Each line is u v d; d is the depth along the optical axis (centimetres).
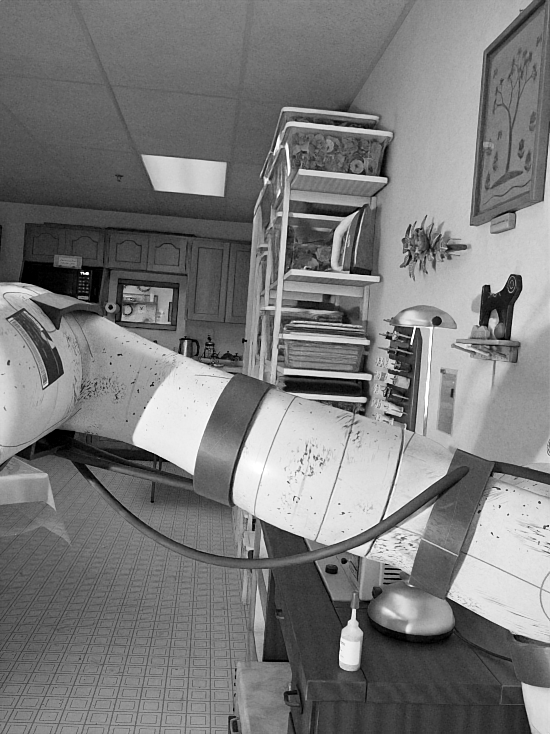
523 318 127.2
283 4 227.2
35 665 244.7
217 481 35.0
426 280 187.0
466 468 32.3
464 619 121.5
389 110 242.9
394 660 103.7
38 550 366.9
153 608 302.9
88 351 39.3
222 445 34.4
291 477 33.3
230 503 36.6
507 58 140.0
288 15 234.8
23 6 242.2
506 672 102.3
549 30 120.7
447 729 98.3
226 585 337.4
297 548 155.6
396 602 112.8
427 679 98.4
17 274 667.1
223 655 263.7
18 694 224.8
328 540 34.5
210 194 557.8
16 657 249.4
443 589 33.0
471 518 31.6
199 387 37.3
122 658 255.1
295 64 277.0
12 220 664.5
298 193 251.3
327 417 34.8
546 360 117.3
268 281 308.7
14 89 332.6
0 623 276.0
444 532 31.9
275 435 34.1
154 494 509.7
